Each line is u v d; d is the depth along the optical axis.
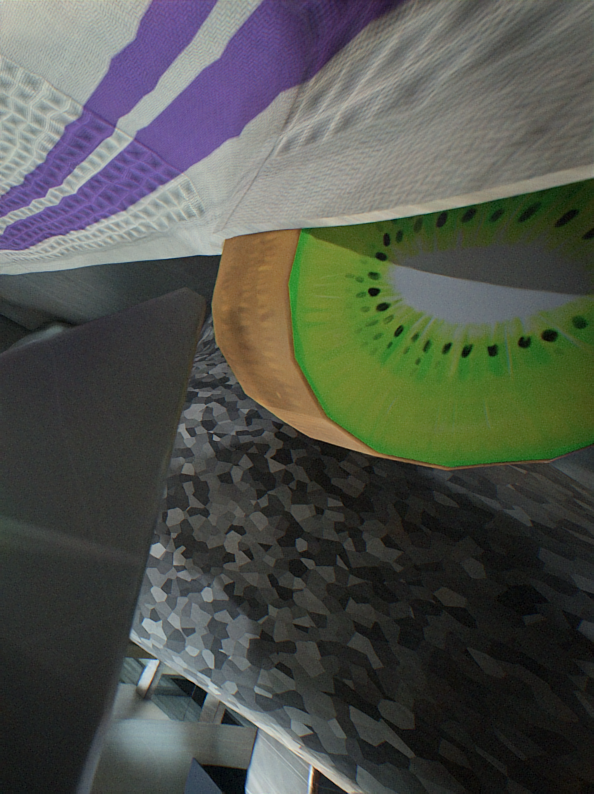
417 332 0.072
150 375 0.051
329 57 0.069
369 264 0.069
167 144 0.109
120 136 0.113
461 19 0.055
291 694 0.119
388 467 0.129
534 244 0.073
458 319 0.073
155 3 0.078
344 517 0.124
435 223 0.070
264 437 0.139
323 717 0.117
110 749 0.554
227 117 0.093
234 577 0.128
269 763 0.293
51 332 0.348
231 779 0.420
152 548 0.141
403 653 0.118
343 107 0.063
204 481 0.140
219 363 0.174
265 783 0.293
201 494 0.139
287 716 0.119
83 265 0.213
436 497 0.126
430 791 0.115
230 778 0.420
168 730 0.648
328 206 0.058
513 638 0.119
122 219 0.153
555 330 0.075
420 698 0.116
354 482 0.127
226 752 0.671
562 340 0.075
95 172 0.133
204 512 0.137
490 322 0.074
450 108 0.051
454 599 0.119
